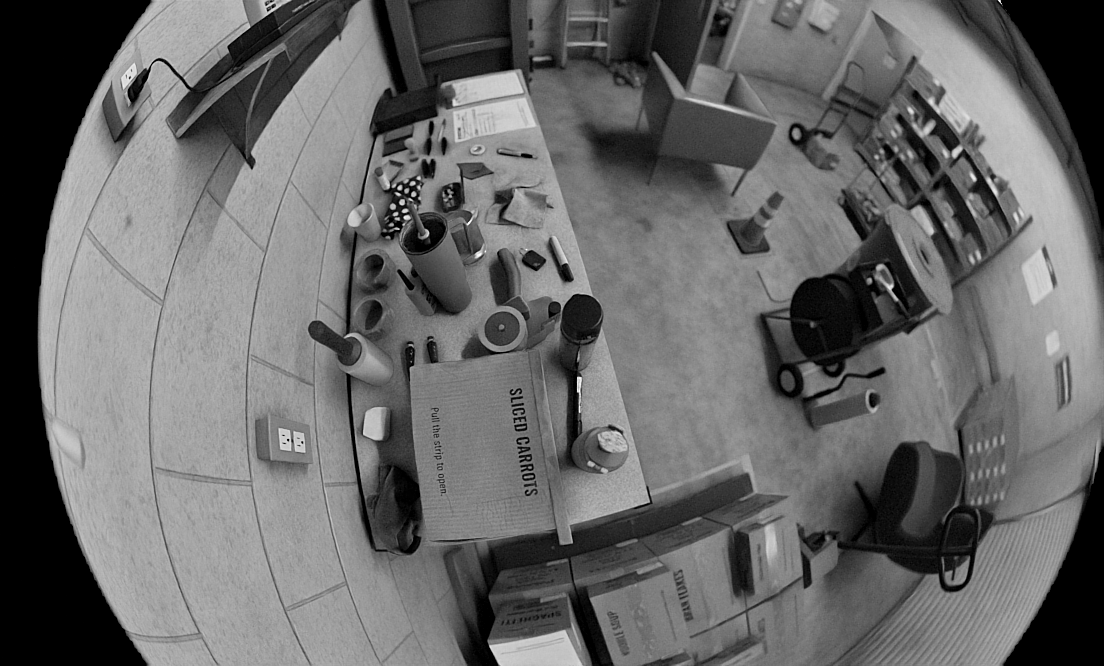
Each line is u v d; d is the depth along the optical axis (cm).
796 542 98.0
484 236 82.5
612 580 91.6
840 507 142.4
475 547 131.8
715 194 214.2
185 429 18.6
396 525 53.1
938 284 102.4
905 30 108.5
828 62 266.8
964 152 121.1
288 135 45.5
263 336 40.6
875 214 196.2
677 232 198.4
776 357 173.6
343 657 27.4
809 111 300.2
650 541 116.7
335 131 68.6
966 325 199.6
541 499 51.1
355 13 61.7
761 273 193.1
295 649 18.8
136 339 11.2
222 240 29.6
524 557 120.3
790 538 98.7
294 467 41.4
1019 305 99.7
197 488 17.6
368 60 84.8
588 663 67.7
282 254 48.0
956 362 186.6
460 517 49.0
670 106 149.6
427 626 61.3
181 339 20.4
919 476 87.0
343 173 76.4
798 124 238.1
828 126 293.8
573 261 81.2
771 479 149.2
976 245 142.8
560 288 78.5
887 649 68.4
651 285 183.7
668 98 149.8
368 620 41.1
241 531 22.8
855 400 125.6
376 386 67.2
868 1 128.0
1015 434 85.8
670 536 115.3
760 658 72.0
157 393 14.4
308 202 57.9
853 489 146.2
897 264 110.2
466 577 97.0
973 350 189.1
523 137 97.4
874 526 130.0
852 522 138.3
